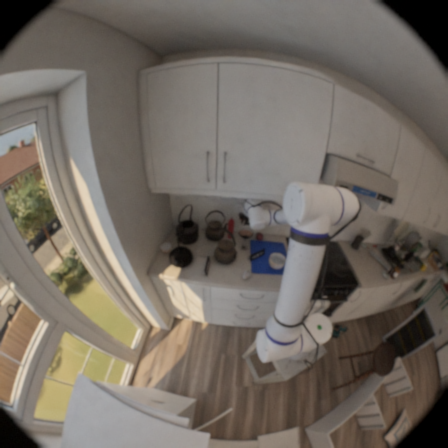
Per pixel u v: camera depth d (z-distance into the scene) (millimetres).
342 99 479
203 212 1386
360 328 1253
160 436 211
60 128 385
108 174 588
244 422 682
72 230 603
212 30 397
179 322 1568
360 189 624
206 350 1320
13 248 249
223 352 1305
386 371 380
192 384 1014
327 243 370
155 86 589
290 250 433
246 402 859
